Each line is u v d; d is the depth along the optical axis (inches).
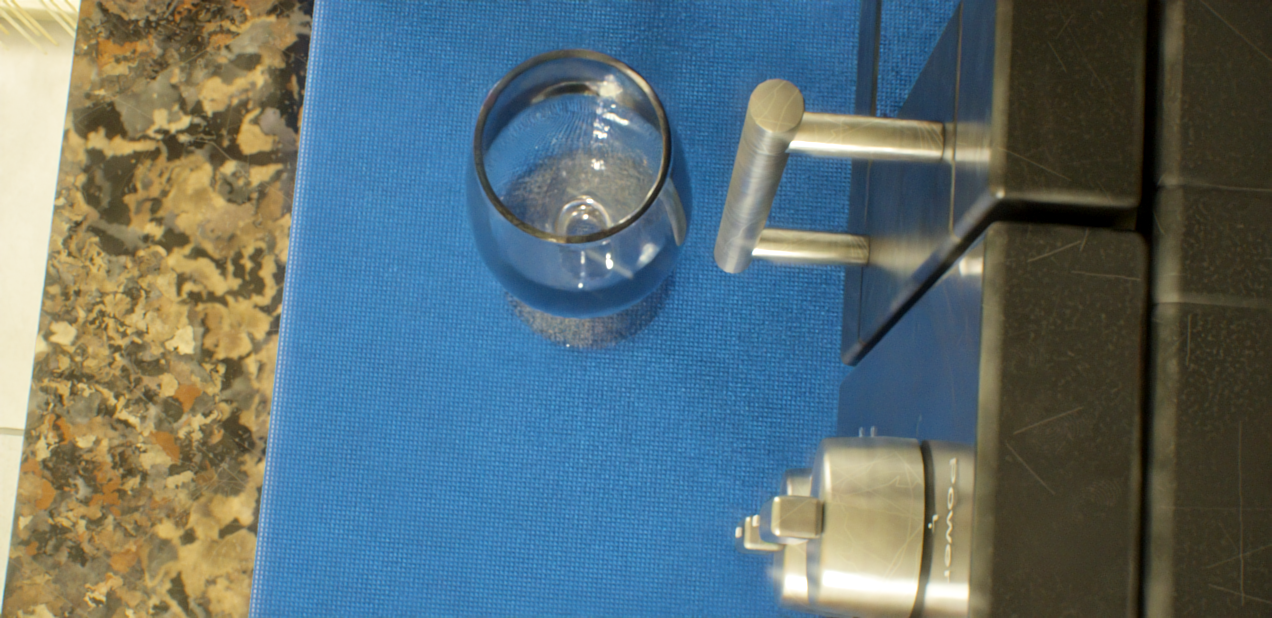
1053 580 12.68
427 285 23.46
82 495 23.16
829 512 14.82
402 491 23.03
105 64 24.08
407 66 23.92
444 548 22.93
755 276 23.47
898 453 15.11
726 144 23.75
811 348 23.31
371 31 23.99
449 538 22.95
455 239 23.56
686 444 23.12
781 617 22.76
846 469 14.99
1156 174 13.20
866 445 15.25
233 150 23.88
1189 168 13.07
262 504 23.00
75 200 23.79
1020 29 13.33
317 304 23.41
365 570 22.86
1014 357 12.94
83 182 23.83
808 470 19.04
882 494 14.83
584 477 23.07
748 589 22.82
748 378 23.25
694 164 23.72
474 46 23.98
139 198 23.78
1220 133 13.11
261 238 23.68
